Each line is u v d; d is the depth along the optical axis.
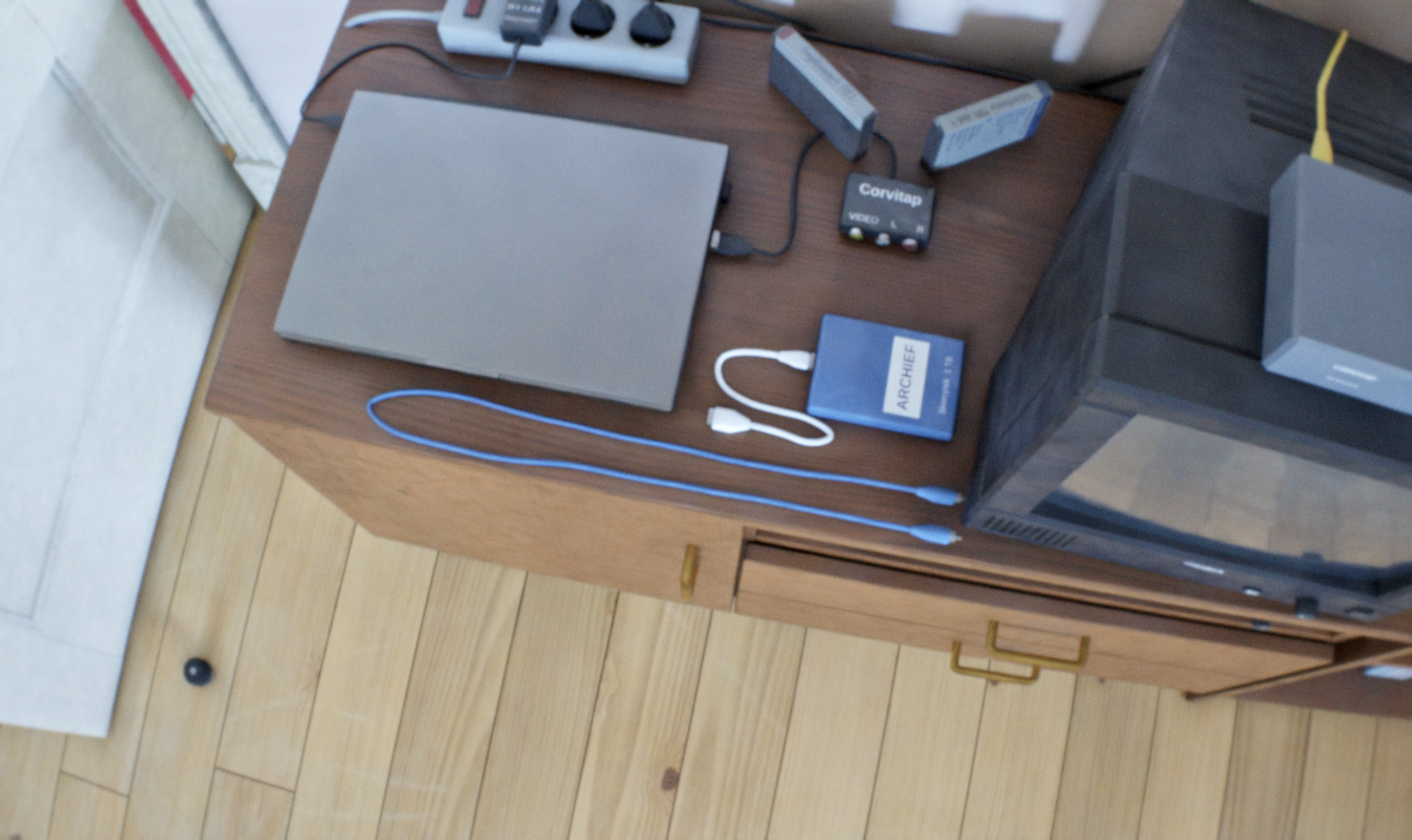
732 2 0.961
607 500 0.940
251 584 1.494
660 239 0.929
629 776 1.431
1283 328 0.542
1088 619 1.052
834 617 1.279
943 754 1.440
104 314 1.304
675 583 1.267
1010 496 0.778
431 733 1.443
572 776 1.430
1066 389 0.621
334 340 0.904
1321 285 0.533
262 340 0.932
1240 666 1.140
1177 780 1.426
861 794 1.426
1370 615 0.820
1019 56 1.027
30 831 1.384
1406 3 0.800
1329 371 0.543
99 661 1.384
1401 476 0.562
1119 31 0.954
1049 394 0.663
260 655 1.467
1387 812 1.404
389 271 0.920
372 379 0.922
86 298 1.255
